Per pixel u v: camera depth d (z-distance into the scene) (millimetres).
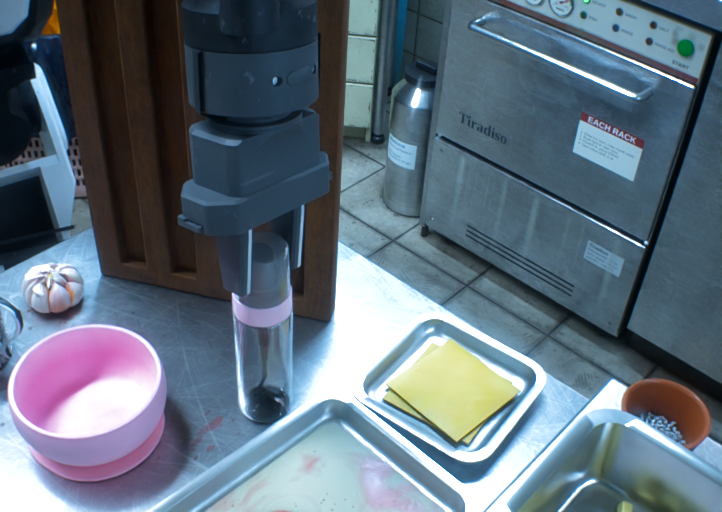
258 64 518
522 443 709
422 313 827
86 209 2321
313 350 781
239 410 720
